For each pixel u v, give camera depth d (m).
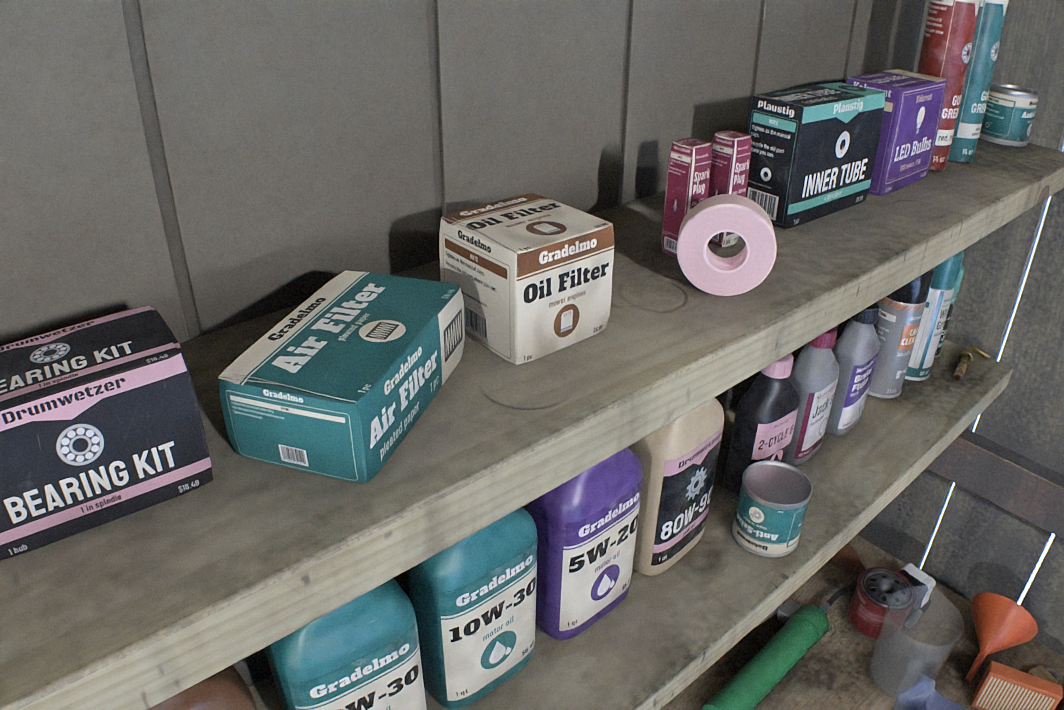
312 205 0.521
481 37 0.553
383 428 0.376
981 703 1.112
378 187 0.549
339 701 0.516
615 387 0.448
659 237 0.652
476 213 0.486
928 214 0.719
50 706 0.269
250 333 0.505
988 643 1.180
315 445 0.366
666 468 0.700
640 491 0.682
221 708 0.450
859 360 0.922
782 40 0.794
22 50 0.368
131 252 0.452
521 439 0.405
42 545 0.329
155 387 0.332
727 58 0.745
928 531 1.412
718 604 0.743
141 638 0.289
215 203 0.475
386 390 0.372
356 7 0.482
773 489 0.783
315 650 0.490
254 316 0.525
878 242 0.651
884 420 1.013
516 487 0.404
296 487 0.370
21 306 0.420
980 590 1.357
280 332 0.406
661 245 0.637
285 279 0.530
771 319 0.523
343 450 0.363
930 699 1.138
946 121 0.818
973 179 0.831
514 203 0.503
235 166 0.474
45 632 0.288
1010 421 1.220
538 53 0.593
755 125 0.656
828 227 0.680
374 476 0.378
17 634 0.286
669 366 0.469
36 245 0.413
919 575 1.295
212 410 0.427
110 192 0.429
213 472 0.379
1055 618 1.249
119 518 0.348
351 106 0.509
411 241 0.588
